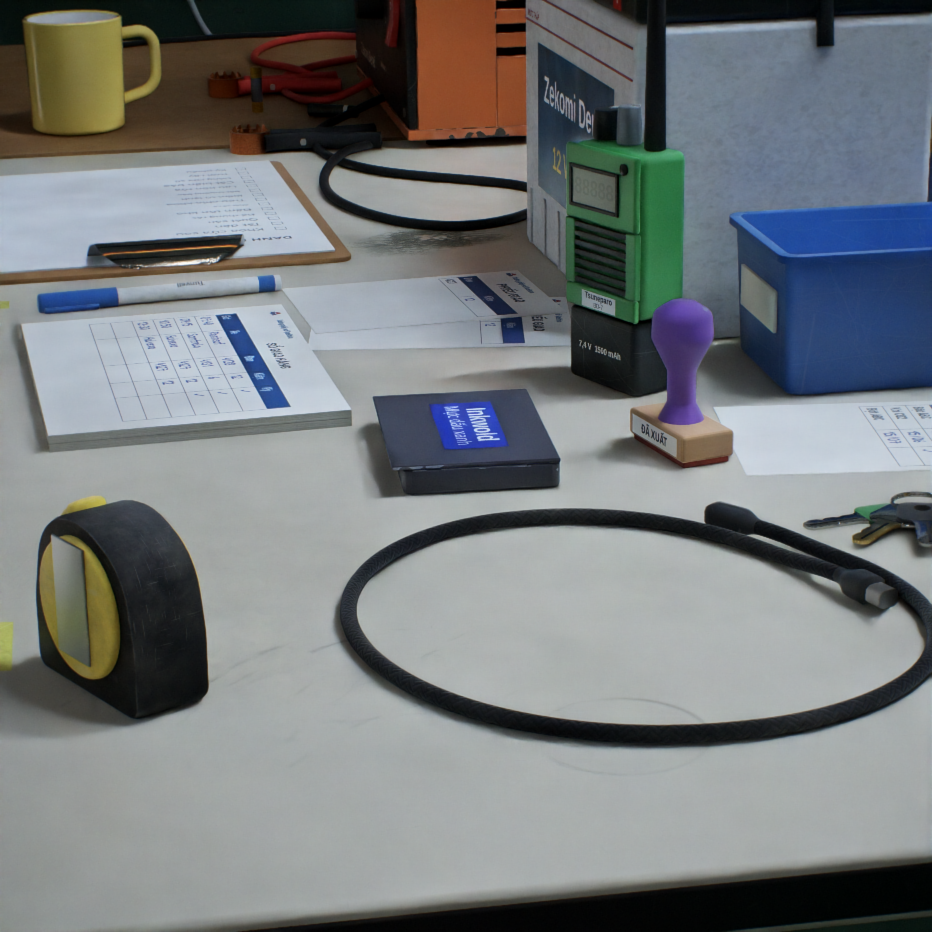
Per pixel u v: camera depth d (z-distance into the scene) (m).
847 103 1.258
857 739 0.808
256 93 1.966
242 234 1.470
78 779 0.787
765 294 1.198
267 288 1.398
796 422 1.145
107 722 0.830
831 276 1.166
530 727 0.812
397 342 1.292
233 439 1.134
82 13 1.921
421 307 1.360
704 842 0.739
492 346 1.281
